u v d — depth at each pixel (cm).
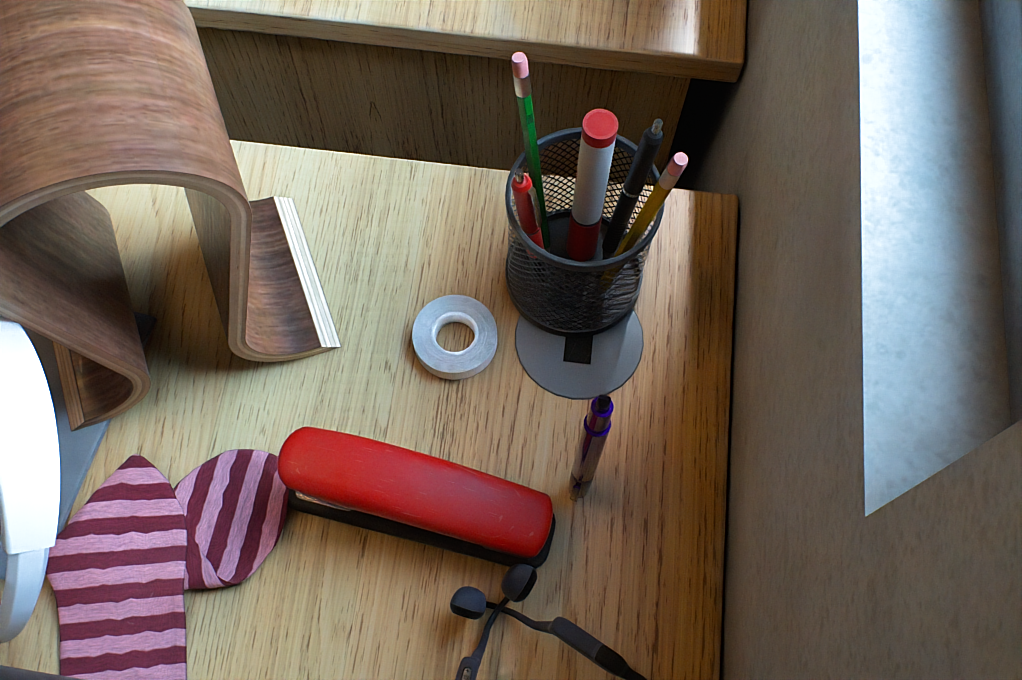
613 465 56.0
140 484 53.9
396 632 52.5
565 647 52.3
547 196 62.3
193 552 53.0
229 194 40.7
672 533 54.6
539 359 58.0
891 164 38.0
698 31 67.2
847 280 37.9
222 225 45.0
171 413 56.7
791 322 46.0
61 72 38.1
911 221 37.1
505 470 55.8
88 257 51.2
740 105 67.4
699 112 89.4
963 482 25.6
